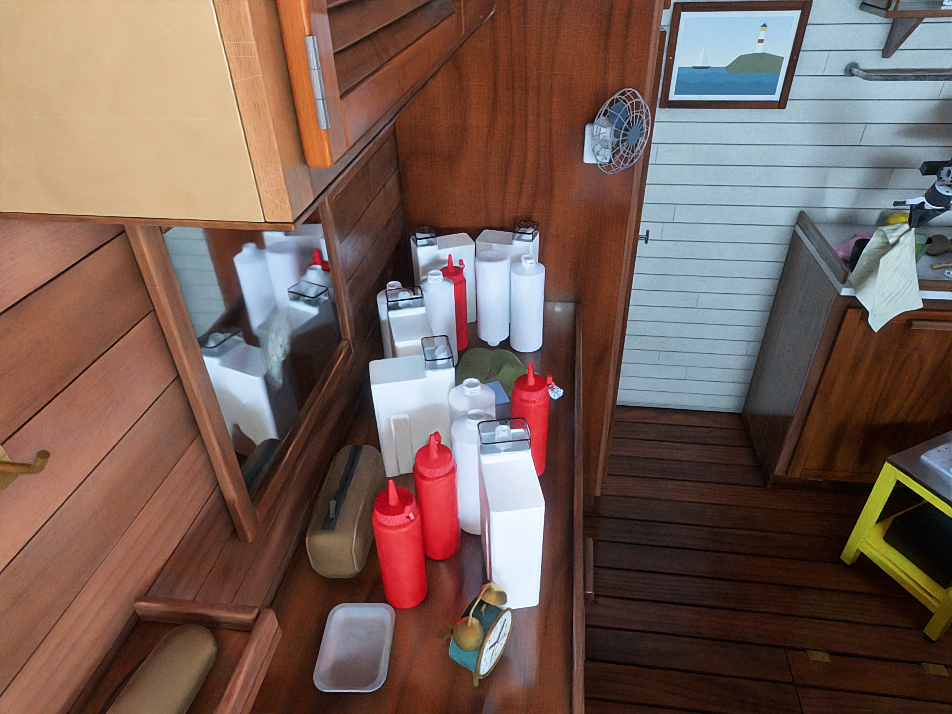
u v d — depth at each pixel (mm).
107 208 415
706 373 2614
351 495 1024
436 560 1062
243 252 831
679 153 2124
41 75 370
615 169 1427
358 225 1326
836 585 2009
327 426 1210
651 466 2452
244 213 405
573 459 1255
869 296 1747
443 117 1530
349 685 869
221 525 837
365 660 917
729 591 1994
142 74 362
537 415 1119
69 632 582
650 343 2564
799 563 2077
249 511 868
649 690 1744
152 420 681
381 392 1102
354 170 1281
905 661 1812
